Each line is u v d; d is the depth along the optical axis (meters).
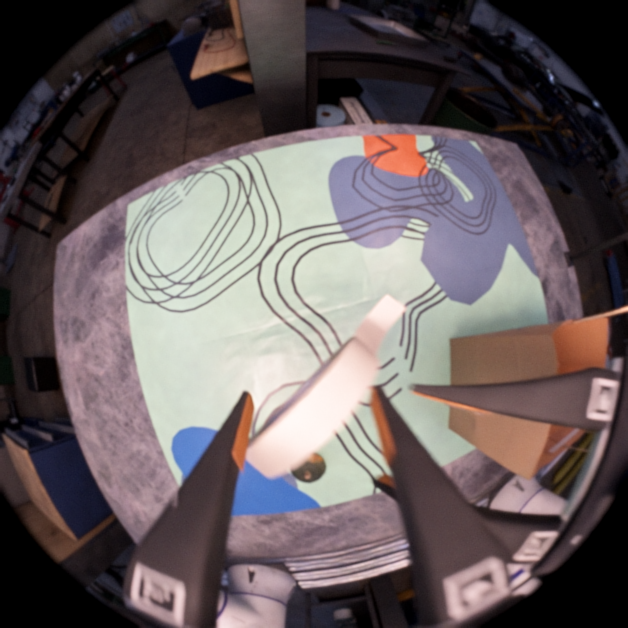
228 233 0.506
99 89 1.730
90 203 1.333
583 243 1.331
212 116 1.402
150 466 0.446
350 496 0.444
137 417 0.460
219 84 1.215
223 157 0.532
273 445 0.098
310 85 0.602
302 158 0.528
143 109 1.466
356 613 0.755
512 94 0.772
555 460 0.431
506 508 0.325
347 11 0.528
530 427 0.220
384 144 0.537
